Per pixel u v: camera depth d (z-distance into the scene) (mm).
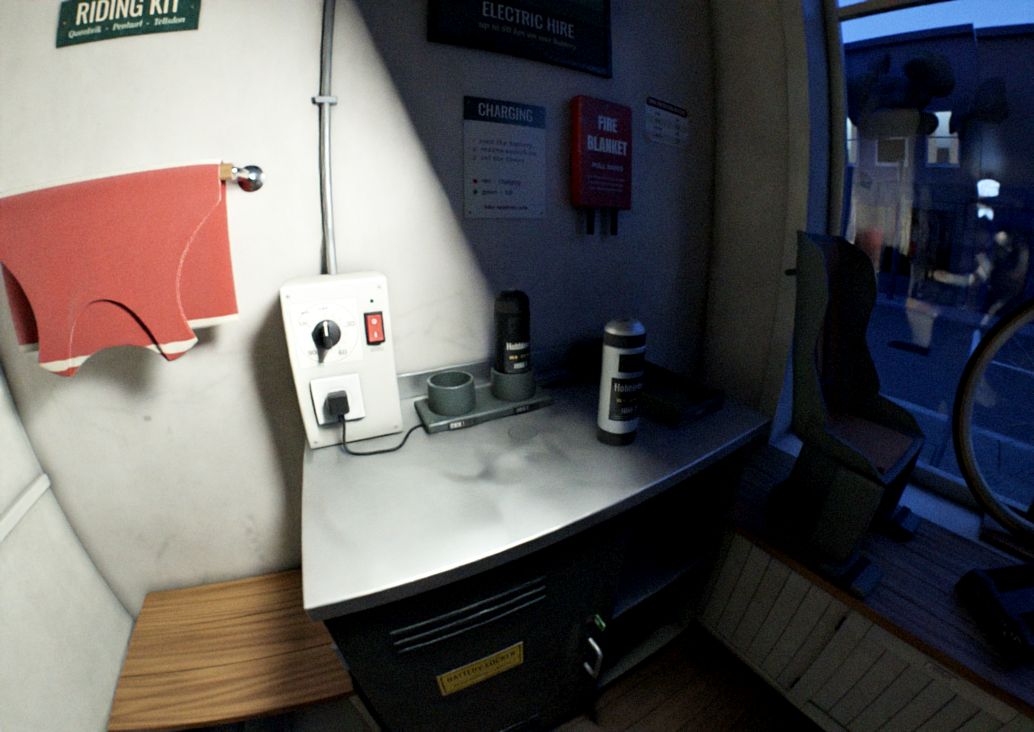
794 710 650
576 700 698
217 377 637
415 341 832
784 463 1012
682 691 786
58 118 366
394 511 481
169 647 489
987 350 578
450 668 453
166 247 455
